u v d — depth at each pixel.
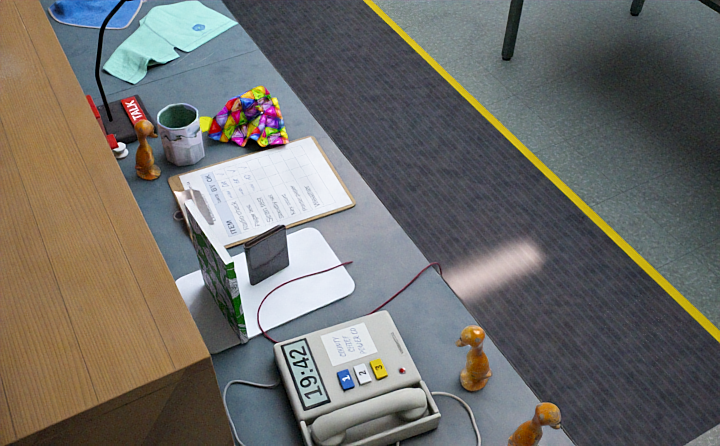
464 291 2.227
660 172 2.577
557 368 2.047
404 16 3.250
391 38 3.133
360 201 1.433
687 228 2.399
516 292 2.224
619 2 3.323
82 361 0.833
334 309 1.260
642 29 3.176
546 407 1.000
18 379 0.818
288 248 1.347
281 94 1.660
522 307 2.187
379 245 1.357
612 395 1.990
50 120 1.118
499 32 3.164
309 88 2.901
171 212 1.415
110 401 0.803
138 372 0.823
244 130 1.555
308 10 3.282
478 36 3.144
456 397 1.130
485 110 2.807
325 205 1.420
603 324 2.145
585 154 2.641
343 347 1.162
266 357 1.196
